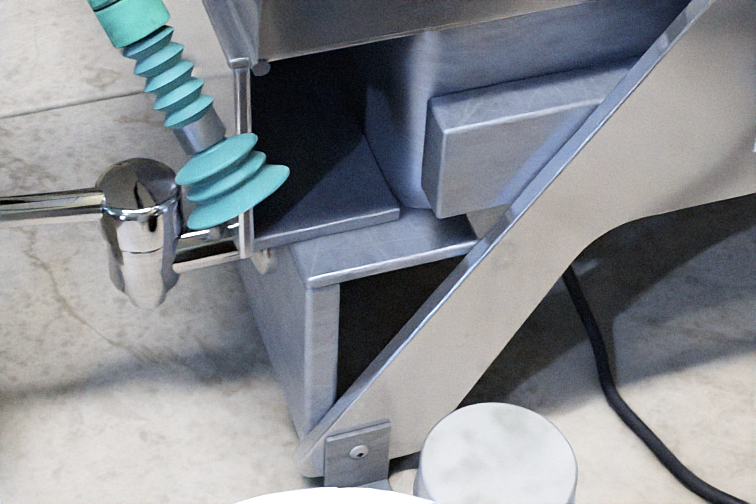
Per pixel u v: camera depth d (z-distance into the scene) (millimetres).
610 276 793
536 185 609
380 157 644
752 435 730
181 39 642
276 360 709
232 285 781
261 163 463
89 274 783
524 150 599
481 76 594
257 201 456
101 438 717
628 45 607
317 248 624
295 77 682
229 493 700
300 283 625
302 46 540
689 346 764
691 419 735
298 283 628
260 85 678
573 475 459
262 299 711
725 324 774
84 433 719
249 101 562
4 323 760
